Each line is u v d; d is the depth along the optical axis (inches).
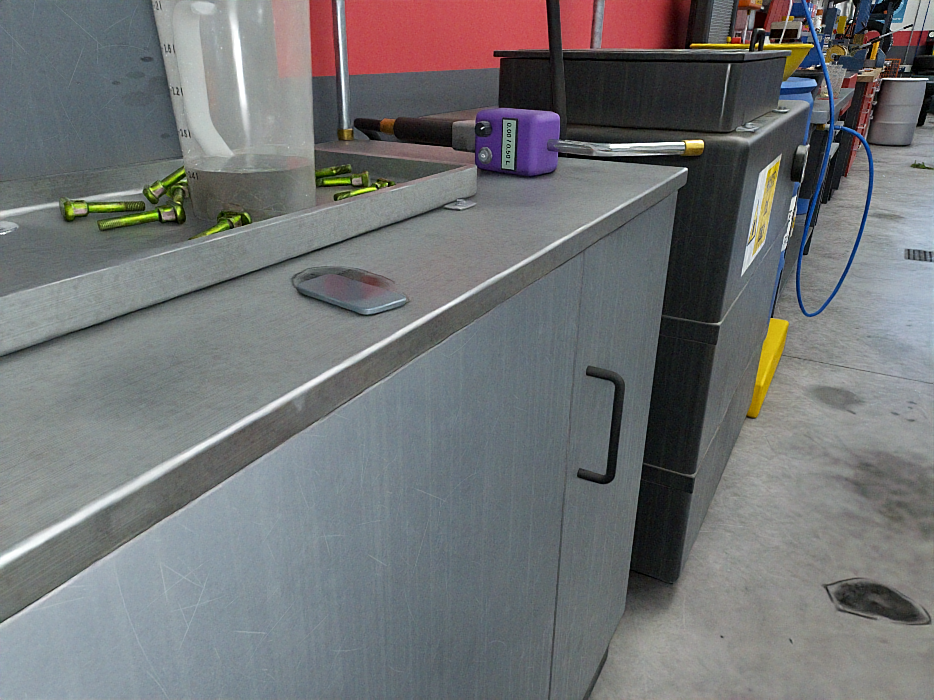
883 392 99.41
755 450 84.68
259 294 19.63
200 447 12.35
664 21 114.97
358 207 25.01
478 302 20.60
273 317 18.02
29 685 10.78
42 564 10.18
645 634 58.15
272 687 16.13
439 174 29.76
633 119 49.88
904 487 78.21
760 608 61.09
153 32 30.77
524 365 25.64
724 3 118.04
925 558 67.56
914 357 110.69
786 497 76.03
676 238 49.63
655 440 55.76
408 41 56.44
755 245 59.23
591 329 31.88
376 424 17.69
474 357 21.85
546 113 36.91
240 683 15.10
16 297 15.38
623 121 50.25
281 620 15.90
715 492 76.61
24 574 9.98
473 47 65.22
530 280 23.69
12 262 21.12
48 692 11.09
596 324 32.40
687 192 48.23
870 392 99.35
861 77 206.02
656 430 55.42
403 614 21.15
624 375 38.92
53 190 27.70
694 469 55.45
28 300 15.62
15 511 10.59
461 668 26.20
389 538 19.46
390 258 23.08
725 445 71.49
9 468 11.63
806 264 156.82
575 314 29.50
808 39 139.76
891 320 125.41
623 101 49.80
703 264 49.33
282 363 15.46
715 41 118.71
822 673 55.05
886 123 335.58
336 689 18.62
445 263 22.64
